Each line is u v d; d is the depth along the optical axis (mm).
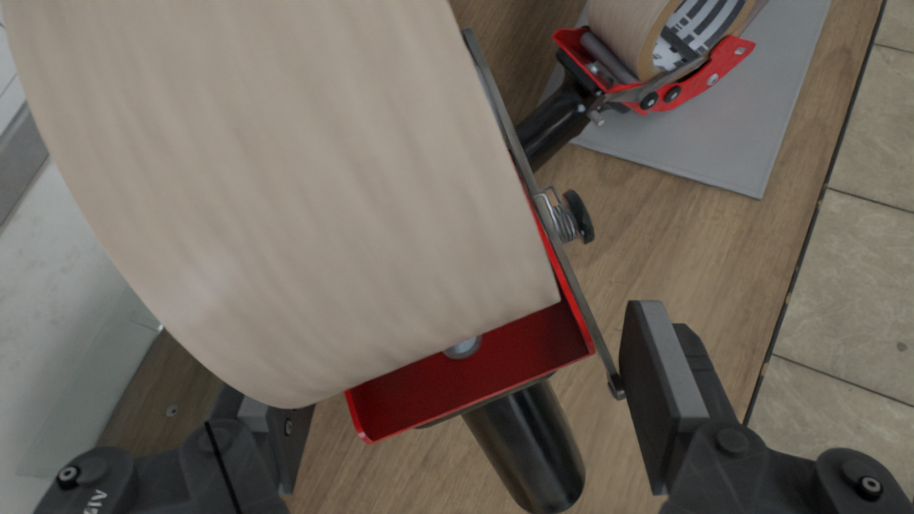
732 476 103
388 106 76
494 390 154
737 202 447
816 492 103
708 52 438
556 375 432
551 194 479
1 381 336
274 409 117
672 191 460
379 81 75
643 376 134
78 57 75
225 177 77
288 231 80
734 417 120
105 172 76
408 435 439
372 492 430
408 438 438
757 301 421
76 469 102
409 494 425
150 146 76
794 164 448
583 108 429
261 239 80
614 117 487
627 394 147
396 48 74
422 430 438
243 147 76
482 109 77
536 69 521
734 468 104
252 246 81
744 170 451
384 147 77
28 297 334
